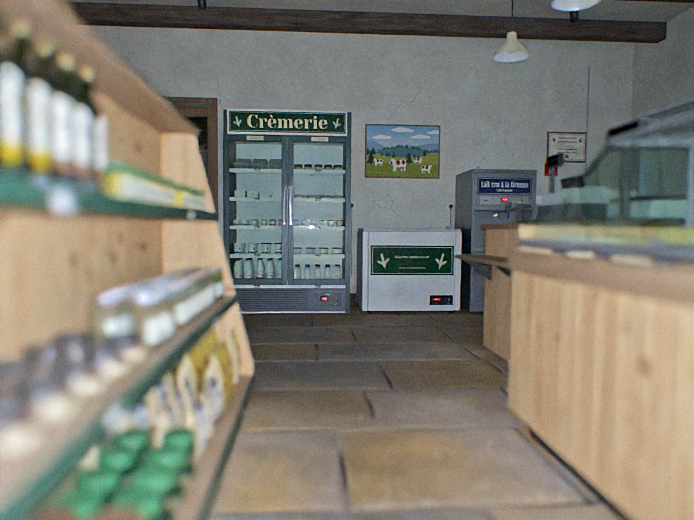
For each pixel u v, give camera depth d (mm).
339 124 5144
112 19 5081
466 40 5860
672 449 1222
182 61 5680
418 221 5946
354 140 5847
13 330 1149
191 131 2231
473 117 5916
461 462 1957
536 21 5342
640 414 1340
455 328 4627
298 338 4152
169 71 5677
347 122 5197
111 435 1672
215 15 5139
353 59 5794
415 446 2098
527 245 2063
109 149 1698
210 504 1310
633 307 1371
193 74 5695
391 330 4512
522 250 2131
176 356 1290
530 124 5962
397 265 5293
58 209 849
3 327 1112
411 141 5870
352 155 5855
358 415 2444
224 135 5081
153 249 2183
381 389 2846
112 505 1147
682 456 1189
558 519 1574
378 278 5289
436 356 3595
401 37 5813
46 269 1293
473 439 2173
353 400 2658
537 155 5988
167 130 2212
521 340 2093
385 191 5902
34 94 872
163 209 1462
